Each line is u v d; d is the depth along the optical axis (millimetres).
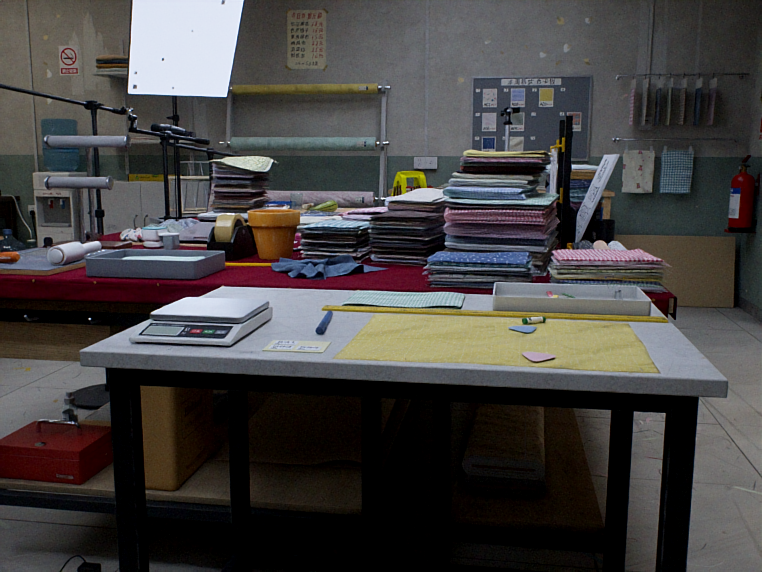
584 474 2032
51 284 1768
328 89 5674
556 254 1705
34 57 6115
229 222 2090
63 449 1951
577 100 5512
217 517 1857
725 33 5302
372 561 1678
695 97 5340
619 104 5483
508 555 2054
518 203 1826
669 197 5531
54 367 3863
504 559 2034
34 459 1967
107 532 2171
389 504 2352
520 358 1087
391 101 5731
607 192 5066
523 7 5481
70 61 6071
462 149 5706
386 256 2019
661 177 5455
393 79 5703
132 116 3212
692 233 5545
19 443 1990
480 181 1937
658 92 5302
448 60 5620
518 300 1408
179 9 3568
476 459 1892
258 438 2268
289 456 2135
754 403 3334
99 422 2415
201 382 1142
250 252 2182
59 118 6164
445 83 5649
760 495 2423
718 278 5465
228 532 2172
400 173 4474
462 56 5600
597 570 1982
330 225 2029
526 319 1305
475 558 2039
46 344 1888
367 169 5841
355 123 5799
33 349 1895
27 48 6097
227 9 3637
